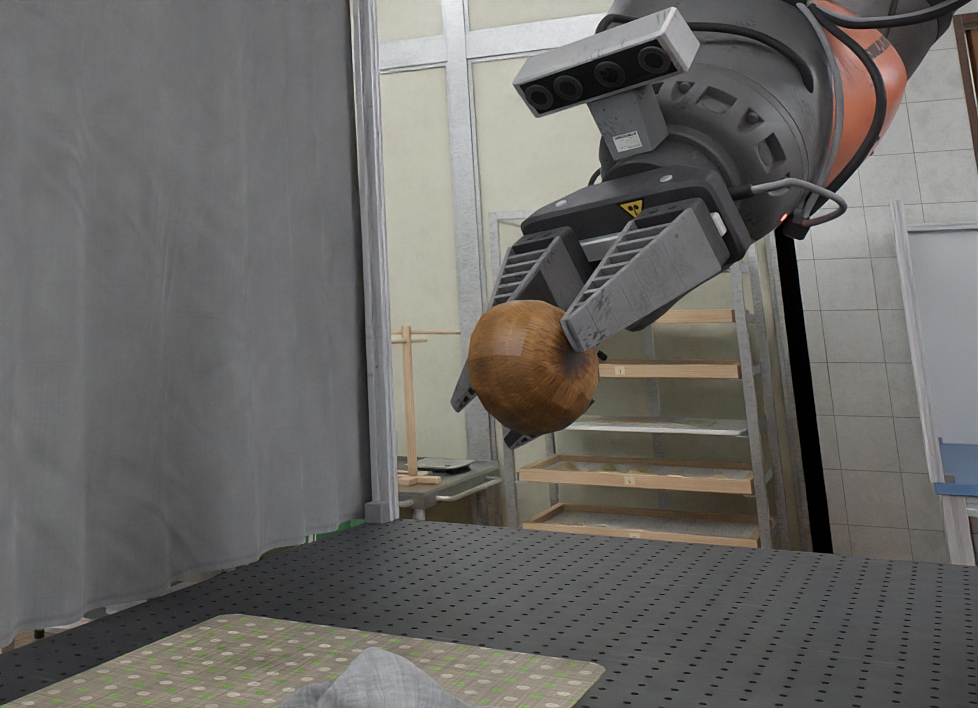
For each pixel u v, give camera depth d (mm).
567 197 588
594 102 591
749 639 1051
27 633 4553
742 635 1064
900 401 3311
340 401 1720
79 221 1233
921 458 3260
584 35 3971
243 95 1580
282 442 1535
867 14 1008
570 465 3414
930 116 3412
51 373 1169
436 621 1126
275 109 1635
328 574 1339
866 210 3447
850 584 1259
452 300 4039
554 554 1436
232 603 1207
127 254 1290
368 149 1821
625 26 579
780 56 616
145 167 1341
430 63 4238
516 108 4059
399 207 4204
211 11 1518
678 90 601
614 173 582
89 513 1203
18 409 1134
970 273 3247
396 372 4089
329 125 1802
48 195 1202
